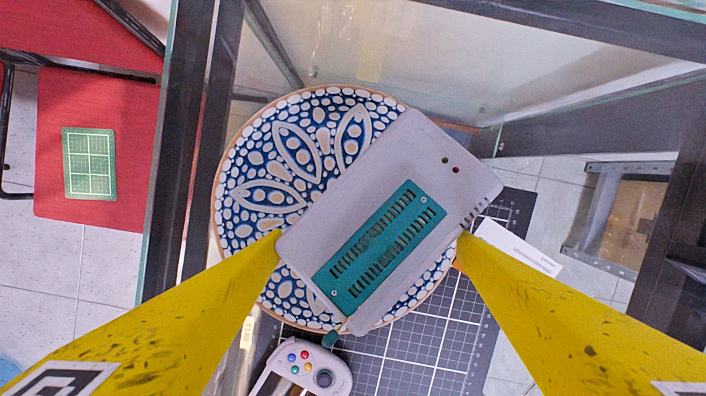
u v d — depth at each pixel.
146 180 0.759
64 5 0.402
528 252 0.267
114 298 1.276
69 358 0.060
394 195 0.130
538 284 0.087
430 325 0.277
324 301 0.133
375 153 0.140
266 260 0.130
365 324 0.129
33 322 1.290
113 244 1.248
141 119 0.741
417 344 0.279
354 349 0.280
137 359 0.060
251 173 0.245
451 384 0.284
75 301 1.278
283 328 0.278
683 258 0.255
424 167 0.137
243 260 0.111
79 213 0.770
